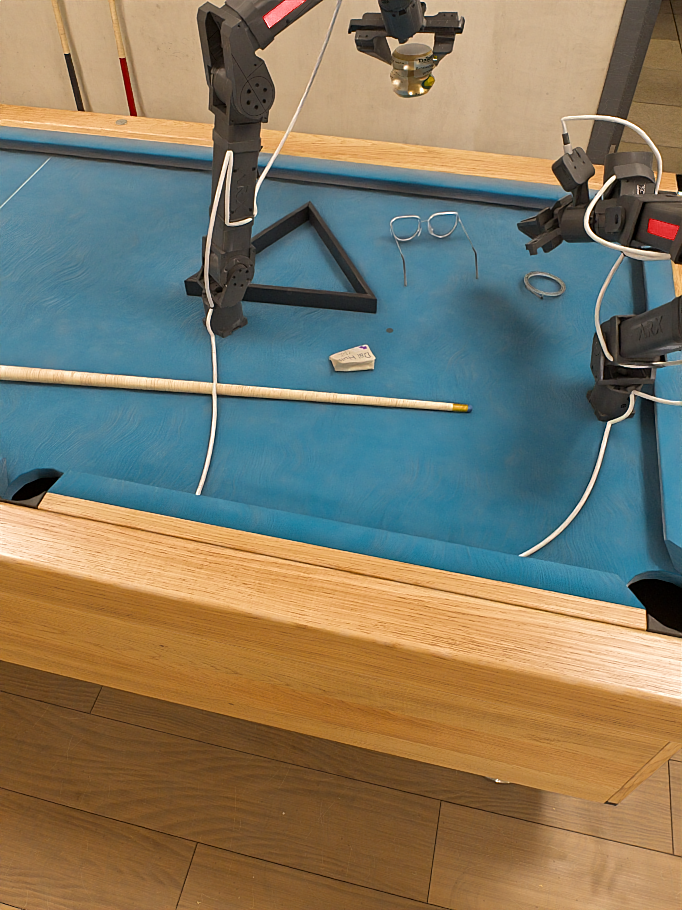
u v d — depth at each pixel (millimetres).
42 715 1537
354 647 788
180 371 1100
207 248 972
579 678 735
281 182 1469
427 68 1111
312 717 1189
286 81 2444
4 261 1295
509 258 1289
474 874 1335
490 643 761
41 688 1576
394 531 905
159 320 1181
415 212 1391
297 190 1447
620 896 1308
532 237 1101
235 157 959
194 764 1469
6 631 1224
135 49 2478
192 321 1179
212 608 798
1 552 839
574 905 1300
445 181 1392
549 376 1088
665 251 815
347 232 1346
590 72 2203
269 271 1267
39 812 1409
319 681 1065
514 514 921
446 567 824
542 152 2424
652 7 2160
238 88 881
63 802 1422
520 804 1415
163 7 2350
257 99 906
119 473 970
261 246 1300
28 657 1302
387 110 2439
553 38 2156
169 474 968
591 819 1395
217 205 951
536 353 1122
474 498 938
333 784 1442
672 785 1434
